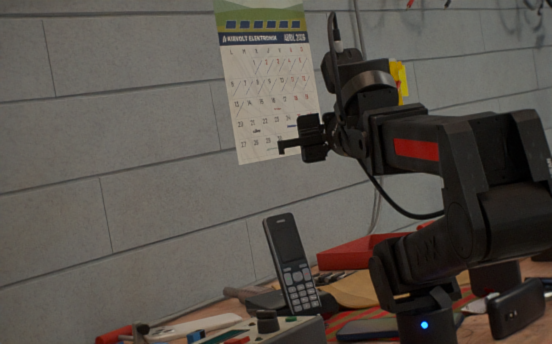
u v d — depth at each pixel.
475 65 2.738
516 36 2.994
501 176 0.837
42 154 1.479
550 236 0.811
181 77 1.750
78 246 1.516
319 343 1.173
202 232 1.752
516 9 3.023
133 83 1.651
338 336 1.288
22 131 1.454
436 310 1.040
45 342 1.447
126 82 1.638
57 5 1.534
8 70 1.445
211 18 1.834
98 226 1.554
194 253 1.728
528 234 0.804
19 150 1.446
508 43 2.939
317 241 2.034
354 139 1.070
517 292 1.201
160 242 1.665
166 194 1.686
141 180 1.641
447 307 1.046
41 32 1.503
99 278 1.544
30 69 1.478
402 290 1.033
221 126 1.824
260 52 1.940
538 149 0.820
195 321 1.565
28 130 1.463
